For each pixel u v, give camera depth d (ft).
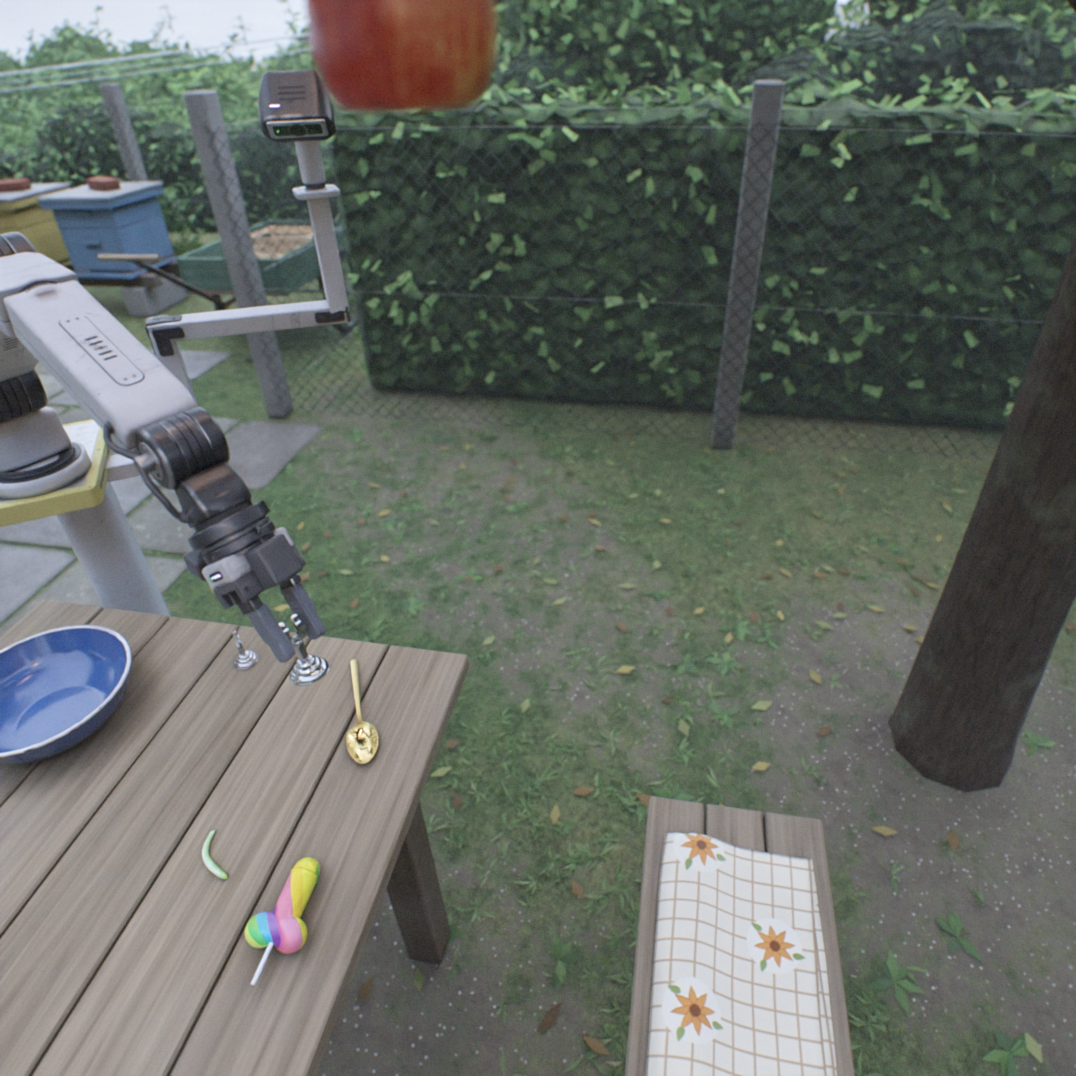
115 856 2.644
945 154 8.508
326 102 2.788
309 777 2.938
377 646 3.581
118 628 3.717
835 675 6.567
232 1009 2.206
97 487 3.251
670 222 9.648
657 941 3.241
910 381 10.300
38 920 2.437
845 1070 2.827
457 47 0.758
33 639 3.340
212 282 12.588
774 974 3.136
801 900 3.414
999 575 4.700
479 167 9.533
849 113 8.615
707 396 11.038
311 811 2.804
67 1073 2.050
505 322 9.697
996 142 8.385
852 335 8.932
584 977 4.457
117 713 3.232
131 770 2.971
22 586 7.853
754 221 8.381
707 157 8.968
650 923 3.355
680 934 3.219
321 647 3.580
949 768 5.512
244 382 12.643
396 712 3.223
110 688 3.312
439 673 3.420
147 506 9.220
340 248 13.874
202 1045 2.120
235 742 3.091
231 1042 2.128
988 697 5.115
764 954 3.209
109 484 3.902
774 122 7.743
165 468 1.778
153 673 3.442
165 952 2.352
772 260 9.688
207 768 2.978
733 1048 2.881
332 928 2.421
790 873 3.532
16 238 2.214
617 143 9.195
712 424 10.326
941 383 10.229
